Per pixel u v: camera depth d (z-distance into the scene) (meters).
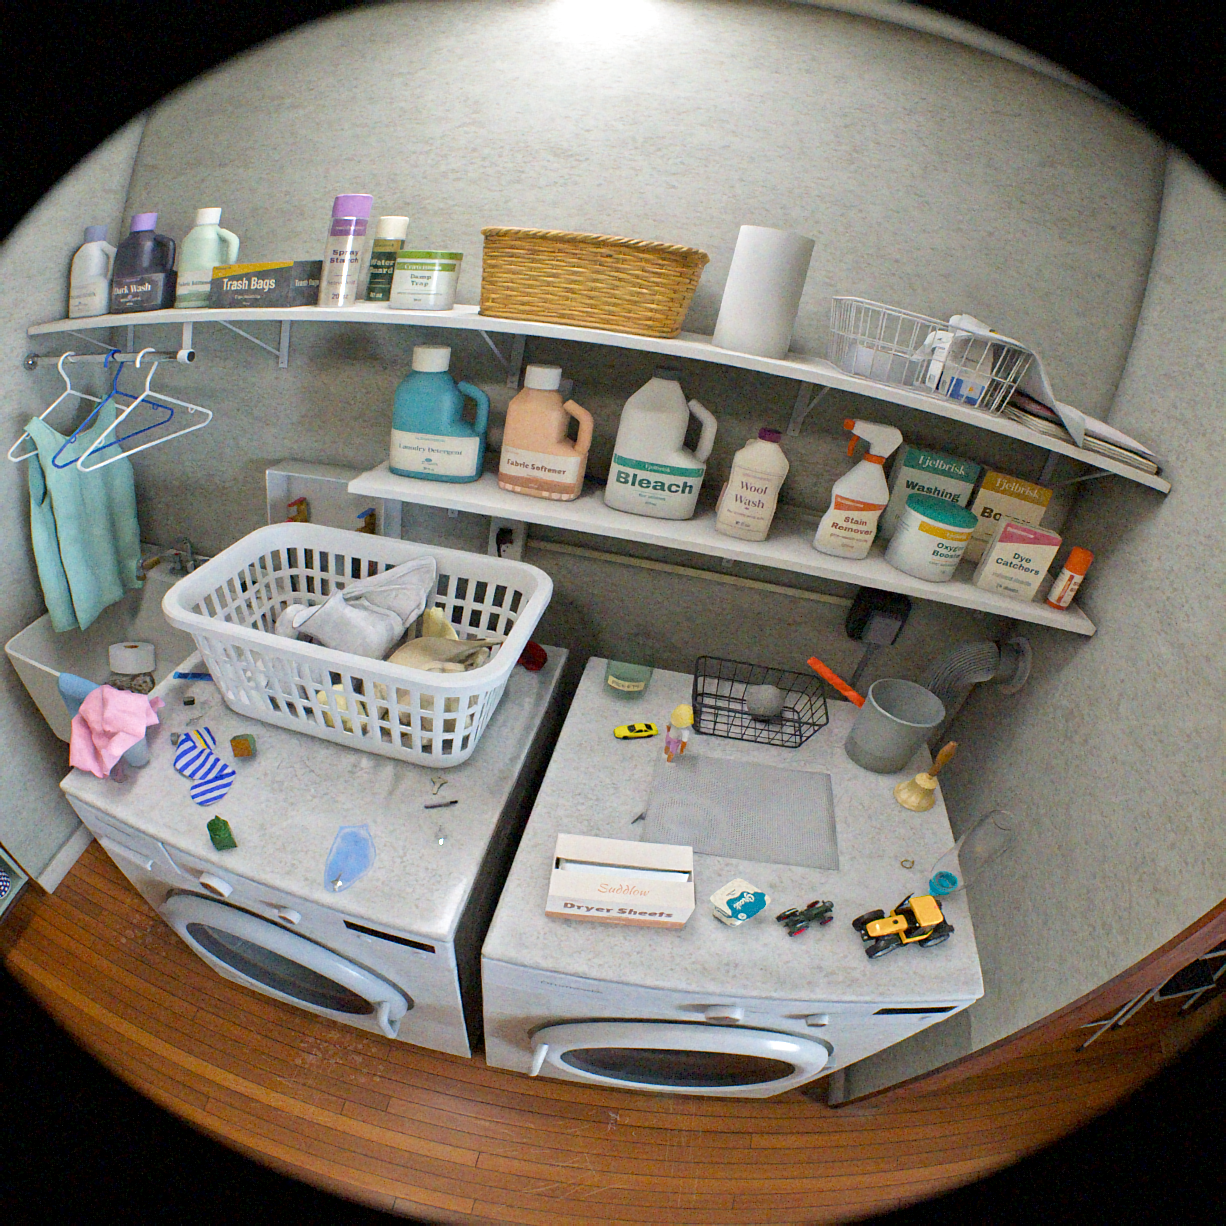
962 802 1.360
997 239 0.924
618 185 0.973
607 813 0.966
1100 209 0.826
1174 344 0.834
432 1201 0.779
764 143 0.890
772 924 0.808
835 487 1.041
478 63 0.814
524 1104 1.124
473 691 0.823
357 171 0.971
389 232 0.960
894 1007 0.709
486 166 0.963
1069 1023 0.720
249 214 1.024
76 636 1.355
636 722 1.176
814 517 1.258
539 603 1.014
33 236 0.758
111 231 0.997
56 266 0.888
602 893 0.753
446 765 0.976
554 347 1.174
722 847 0.930
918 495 1.087
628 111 0.876
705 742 1.154
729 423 1.223
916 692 1.170
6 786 1.115
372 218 1.036
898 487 1.165
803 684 1.546
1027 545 1.024
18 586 1.146
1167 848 0.670
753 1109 1.170
